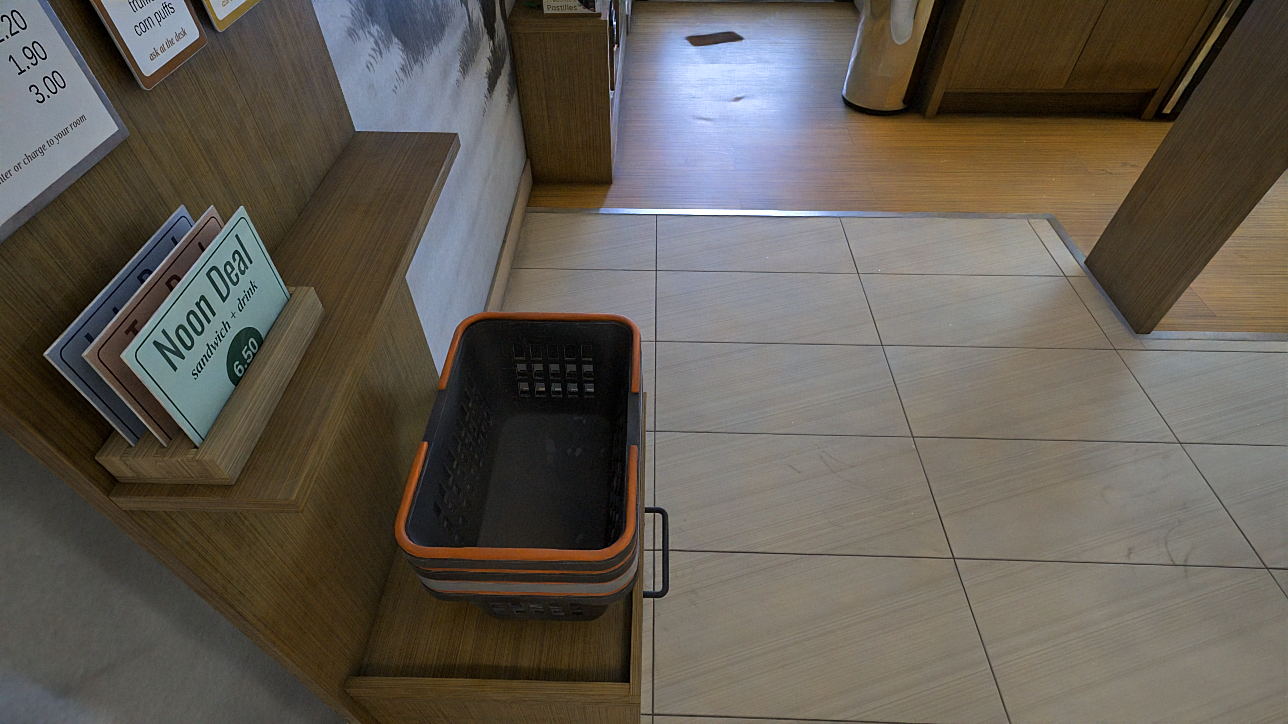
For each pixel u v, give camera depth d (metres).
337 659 0.748
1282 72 1.397
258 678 0.744
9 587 0.454
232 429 0.427
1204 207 1.577
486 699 0.783
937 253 2.038
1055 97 2.635
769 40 3.235
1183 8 2.346
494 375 0.925
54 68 0.376
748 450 1.519
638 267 1.994
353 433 0.775
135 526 0.454
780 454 1.511
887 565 1.322
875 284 1.935
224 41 0.533
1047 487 1.450
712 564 1.324
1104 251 1.912
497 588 0.684
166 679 0.602
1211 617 1.252
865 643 1.216
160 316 0.383
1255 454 1.512
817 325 1.813
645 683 1.168
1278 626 1.242
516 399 0.960
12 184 0.352
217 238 0.432
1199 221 1.590
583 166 2.276
